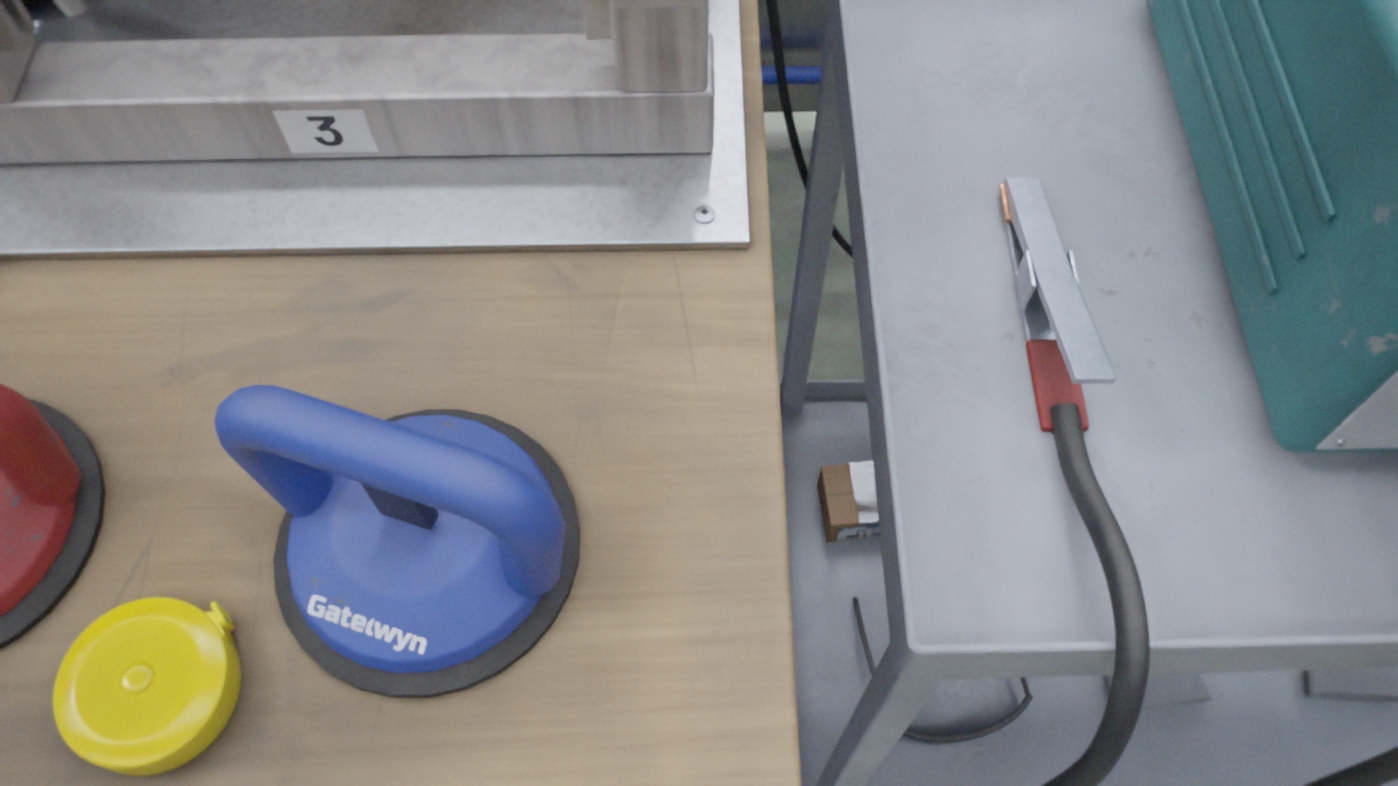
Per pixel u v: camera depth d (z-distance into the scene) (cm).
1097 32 74.1
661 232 50.4
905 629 51.9
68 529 43.0
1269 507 57.8
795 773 39.8
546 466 44.8
